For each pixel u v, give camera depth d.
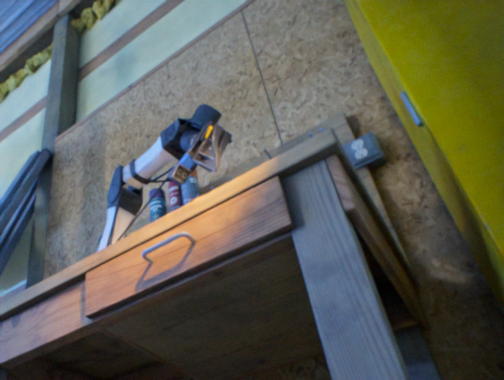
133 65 2.965
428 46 0.893
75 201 2.401
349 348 0.666
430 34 0.902
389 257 0.917
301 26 1.929
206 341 1.118
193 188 1.698
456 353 1.107
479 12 0.858
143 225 1.946
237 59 2.092
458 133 0.785
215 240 0.879
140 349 1.136
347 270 0.717
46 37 3.857
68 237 2.300
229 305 0.987
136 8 3.288
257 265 0.874
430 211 1.286
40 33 3.777
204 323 1.046
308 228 0.791
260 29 2.085
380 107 1.528
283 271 0.895
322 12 1.888
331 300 0.712
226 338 1.110
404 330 1.120
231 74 2.072
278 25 2.021
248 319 1.040
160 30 2.947
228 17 2.269
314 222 0.789
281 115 1.782
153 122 2.280
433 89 0.848
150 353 1.156
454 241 1.216
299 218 0.810
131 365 1.507
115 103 2.582
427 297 1.198
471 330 1.109
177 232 0.950
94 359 1.458
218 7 2.657
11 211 2.315
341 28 1.786
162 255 0.948
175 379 1.435
